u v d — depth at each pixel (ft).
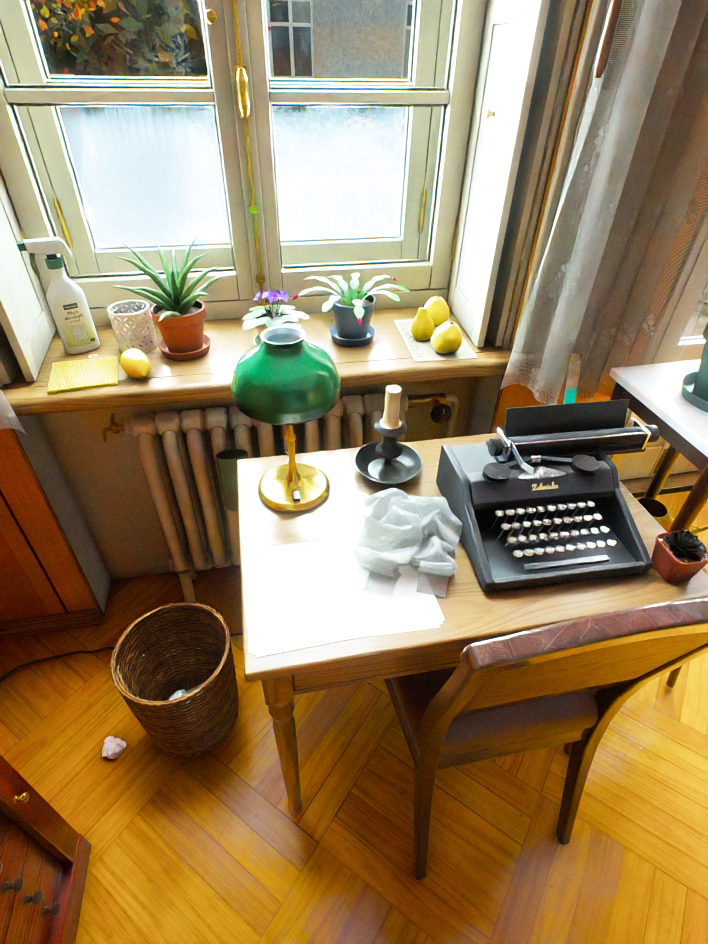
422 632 2.594
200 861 3.715
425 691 3.158
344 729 4.458
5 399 3.341
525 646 1.885
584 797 4.071
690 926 3.471
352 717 4.540
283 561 2.939
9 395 3.569
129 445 4.666
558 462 3.171
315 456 3.725
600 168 3.138
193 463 4.338
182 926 3.437
